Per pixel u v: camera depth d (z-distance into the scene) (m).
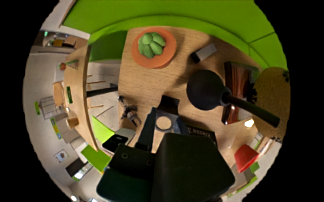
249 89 0.077
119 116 0.207
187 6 0.222
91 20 0.283
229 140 0.144
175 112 0.125
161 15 0.350
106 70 1.055
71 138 1.205
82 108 0.272
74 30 0.319
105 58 0.505
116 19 0.385
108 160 0.576
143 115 0.187
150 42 0.078
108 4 0.186
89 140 0.338
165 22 0.359
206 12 0.211
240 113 0.100
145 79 0.169
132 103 0.188
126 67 0.175
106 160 0.564
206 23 0.294
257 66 0.080
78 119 0.324
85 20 0.243
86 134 0.329
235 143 0.138
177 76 0.153
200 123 0.159
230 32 0.256
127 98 0.189
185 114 0.164
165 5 0.254
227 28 0.240
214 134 0.144
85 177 1.062
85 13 0.163
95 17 0.269
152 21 0.374
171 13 0.325
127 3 0.225
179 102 0.162
